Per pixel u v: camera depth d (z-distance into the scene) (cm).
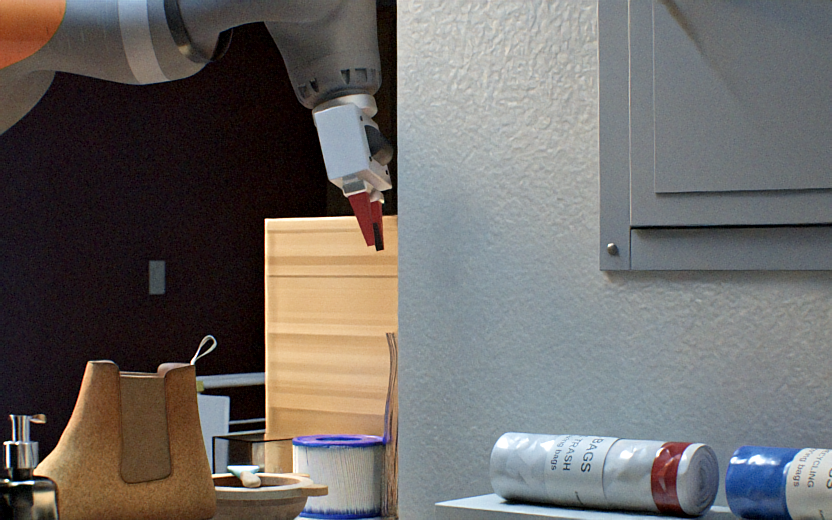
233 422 431.8
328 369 214.0
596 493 159.5
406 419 185.3
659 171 165.5
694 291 164.4
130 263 628.9
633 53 167.4
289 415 218.3
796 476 147.7
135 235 630.7
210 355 658.7
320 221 214.8
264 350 680.5
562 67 173.4
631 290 168.6
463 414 180.8
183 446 175.1
